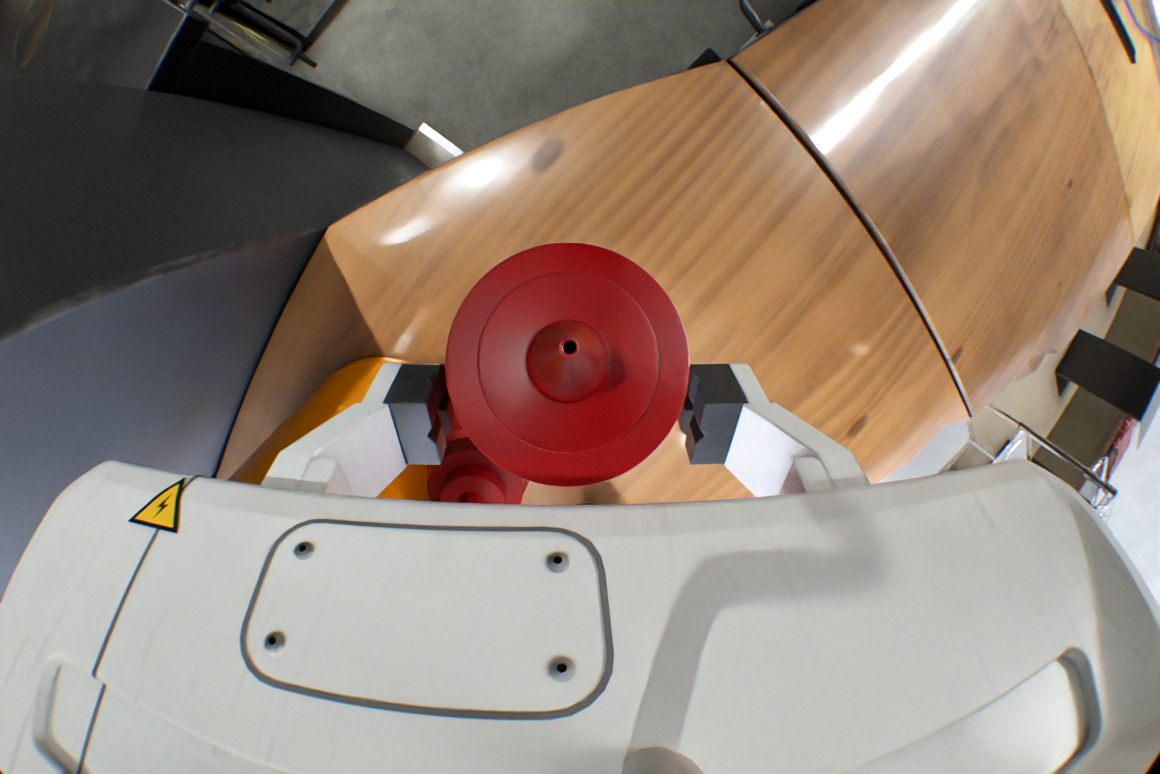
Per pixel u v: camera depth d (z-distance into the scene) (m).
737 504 0.056
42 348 0.084
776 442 0.081
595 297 0.077
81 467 0.133
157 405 0.200
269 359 0.348
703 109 0.305
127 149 0.170
